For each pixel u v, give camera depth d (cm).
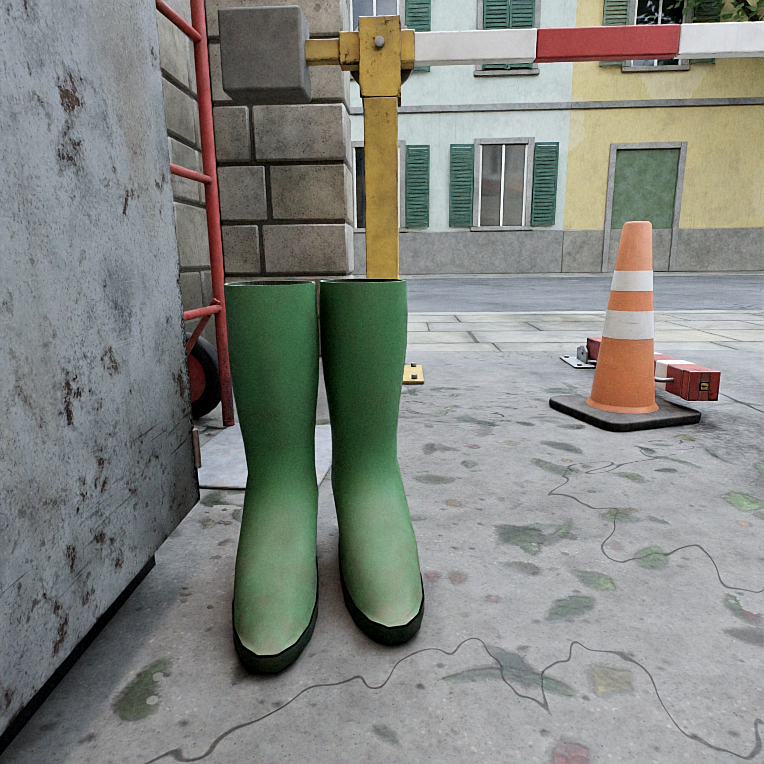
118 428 50.1
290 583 57.7
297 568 59.2
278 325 59.4
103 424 47.7
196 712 49.0
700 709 48.7
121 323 50.7
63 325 42.1
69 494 42.8
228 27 158.3
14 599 36.8
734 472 101.0
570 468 103.9
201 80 113.7
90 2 45.8
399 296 64.4
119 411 50.3
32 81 38.6
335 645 57.3
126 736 46.6
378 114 163.0
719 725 47.0
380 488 68.3
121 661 55.4
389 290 63.0
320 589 67.0
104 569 47.8
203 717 48.5
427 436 123.3
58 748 45.6
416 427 129.9
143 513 54.9
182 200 181.7
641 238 127.2
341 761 44.1
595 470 102.8
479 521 83.6
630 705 49.2
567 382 173.8
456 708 49.1
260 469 65.4
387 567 60.7
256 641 53.7
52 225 40.8
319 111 201.6
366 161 166.0
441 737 46.2
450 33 160.8
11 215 36.6
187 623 61.0
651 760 43.8
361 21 157.7
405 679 52.5
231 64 160.4
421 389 166.9
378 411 66.5
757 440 118.1
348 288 62.0
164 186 59.8
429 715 48.4
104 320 47.8
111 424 49.0
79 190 44.2
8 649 36.2
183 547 77.1
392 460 70.8
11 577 36.5
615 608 62.7
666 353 222.0
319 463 106.3
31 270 38.5
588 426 129.1
